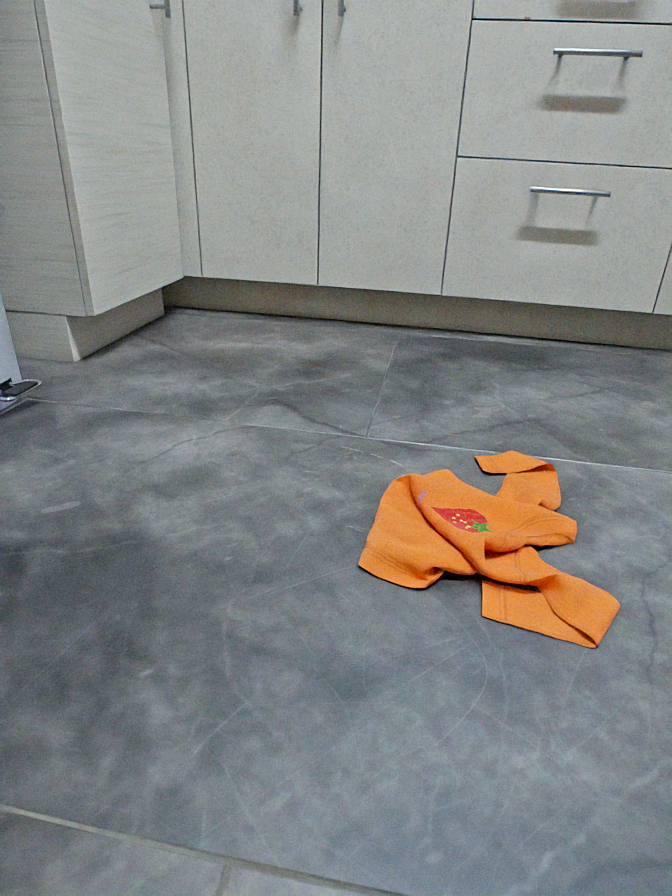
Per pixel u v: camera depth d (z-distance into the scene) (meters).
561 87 1.114
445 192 1.240
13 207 0.985
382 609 0.538
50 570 0.565
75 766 0.385
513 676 0.472
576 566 0.607
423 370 1.154
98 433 0.841
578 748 0.414
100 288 1.064
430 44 1.119
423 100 1.166
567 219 1.222
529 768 0.399
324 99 1.196
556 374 1.169
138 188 1.152
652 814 0.372
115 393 0.981
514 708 0.444
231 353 1.200
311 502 0.699
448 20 1.095
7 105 0.906
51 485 0.707
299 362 1.166
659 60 1.066
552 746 0.415
